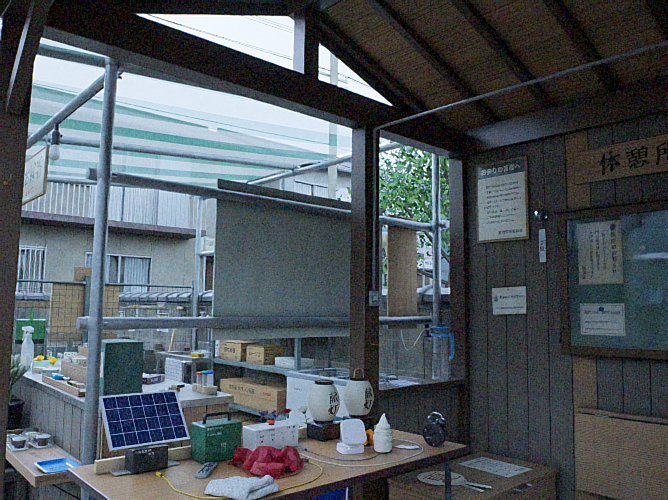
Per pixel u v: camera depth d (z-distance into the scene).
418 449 2.122
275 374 4.819
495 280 3.137
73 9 1.871
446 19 2.635
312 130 3.596
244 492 1.518
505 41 2.664
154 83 2.658
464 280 3.248
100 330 2.080
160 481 1.687
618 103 2.665
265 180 5.041
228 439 1.949
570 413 2.753
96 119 3.106
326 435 2.245
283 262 2.796
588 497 2.647
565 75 2.766
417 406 2.961
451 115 3.337
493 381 3.091
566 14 2.372
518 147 3.098
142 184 2.291
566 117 2.859
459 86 2.997
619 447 2.502
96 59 2.292
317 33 2.629
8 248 1.689
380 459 1.977
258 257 2.698
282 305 2.772
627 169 2.636
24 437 2.489
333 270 3.015
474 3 2.499
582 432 2.634
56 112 2.961
